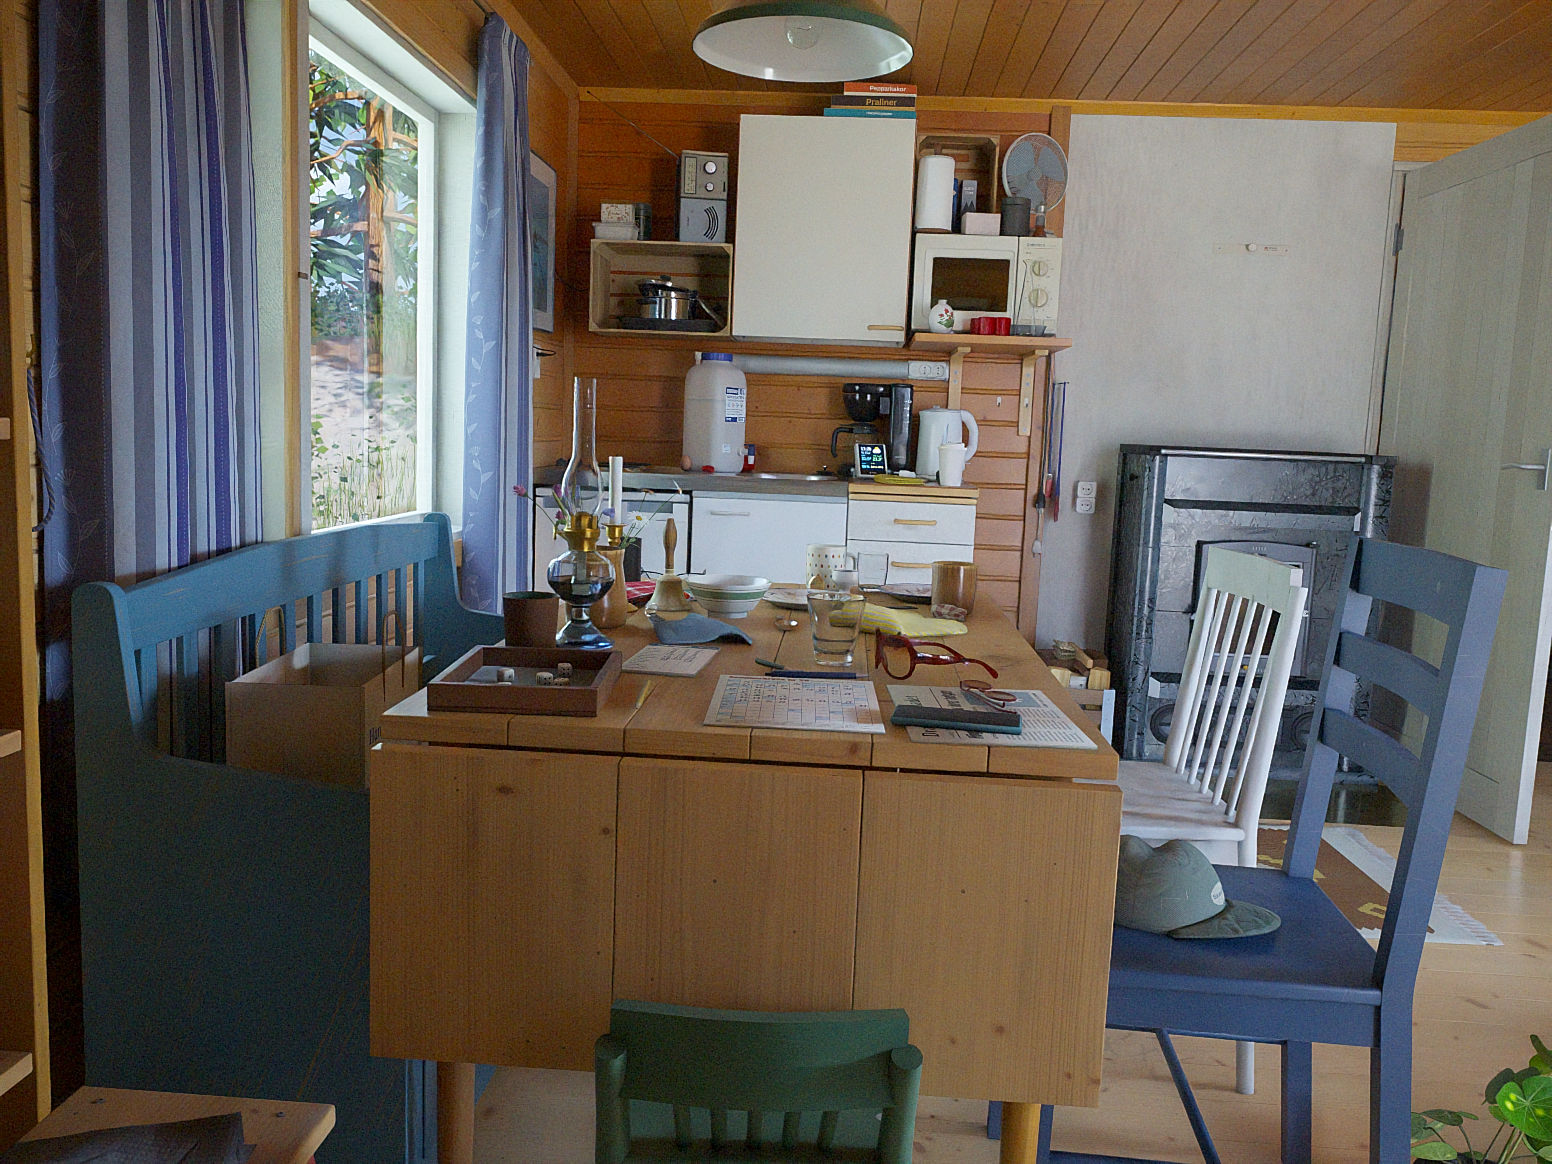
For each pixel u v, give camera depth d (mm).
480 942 1356
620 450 4496
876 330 4074
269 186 2209
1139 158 4265
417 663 1810
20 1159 1000
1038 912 1313
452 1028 1370
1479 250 3733
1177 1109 2014
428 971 1363
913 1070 998
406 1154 1481
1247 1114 2008
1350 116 4189
